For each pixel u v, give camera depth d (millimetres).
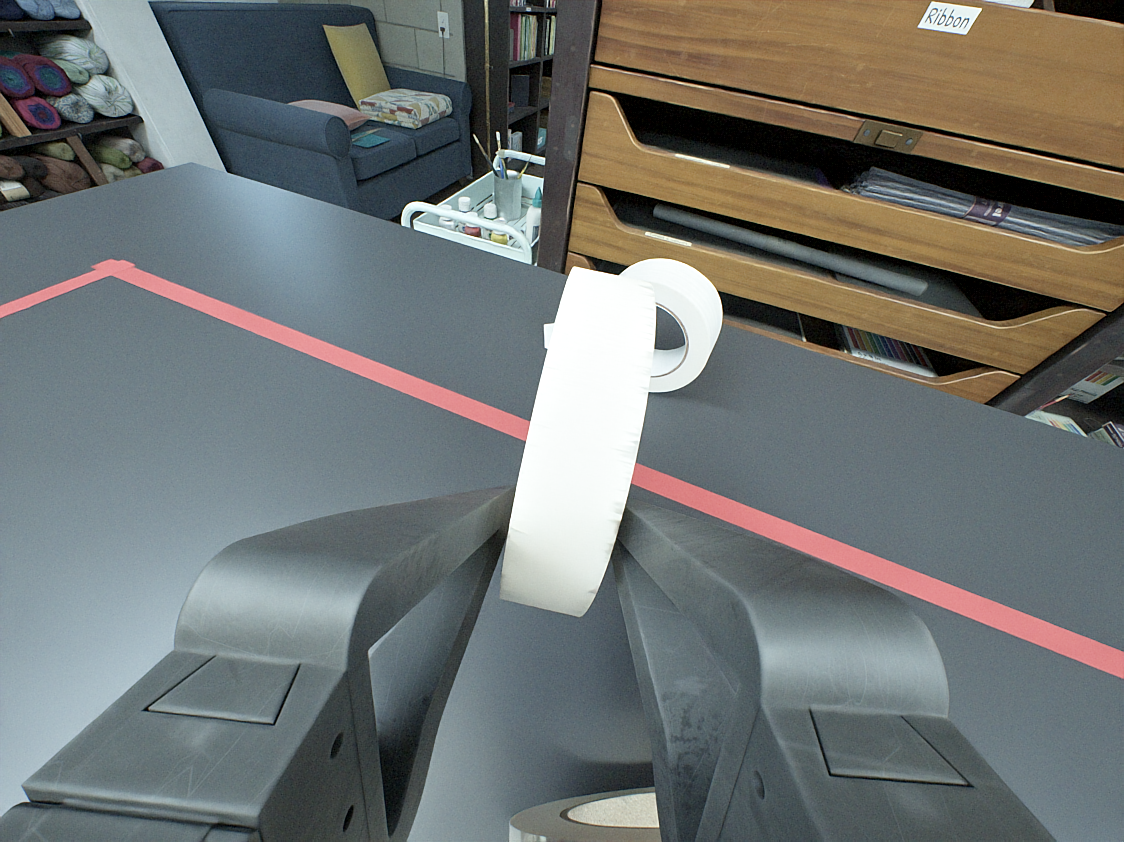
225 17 1691
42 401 253
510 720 171
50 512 207
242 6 1757
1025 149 409
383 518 64
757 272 554
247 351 304
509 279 419
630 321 91
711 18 397
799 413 327
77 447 234
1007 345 512
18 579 185
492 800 154
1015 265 453
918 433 327
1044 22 332
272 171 1870
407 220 763
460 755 162
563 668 187
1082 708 199
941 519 270
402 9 2373
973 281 653
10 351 278
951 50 360
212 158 1785
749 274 559
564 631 197
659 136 594
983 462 312
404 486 242
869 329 557
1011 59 352
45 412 248
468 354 330
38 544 196
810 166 577
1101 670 213
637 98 719
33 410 248
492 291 400
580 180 547
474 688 177
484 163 2876
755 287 569
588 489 81
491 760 162
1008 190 641
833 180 648
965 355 538
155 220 421
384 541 53
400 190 2215
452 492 242
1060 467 319
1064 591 243
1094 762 183
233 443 248
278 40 1917
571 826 100
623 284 104
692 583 55
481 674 181
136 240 391
